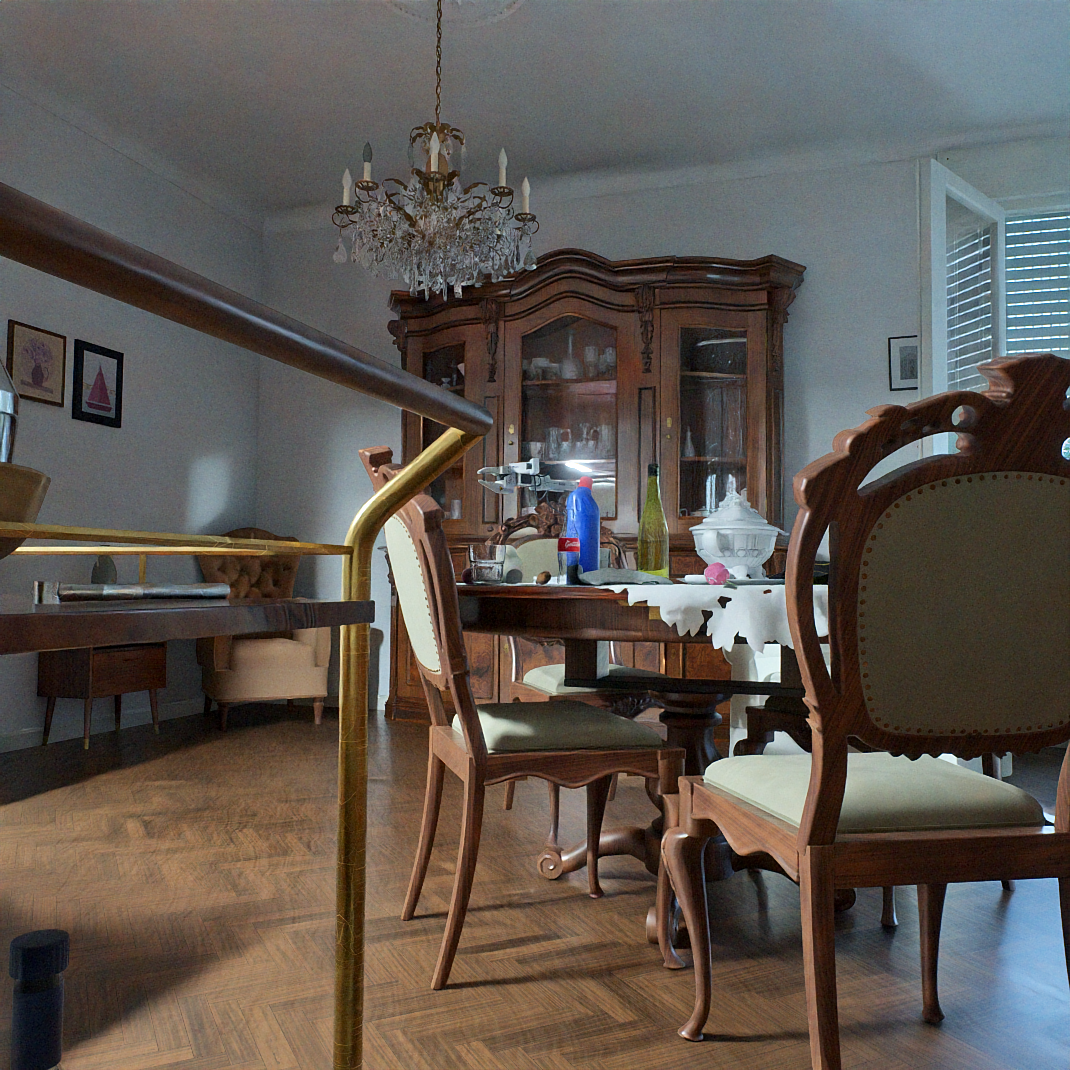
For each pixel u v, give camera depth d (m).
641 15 3.938
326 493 5.986
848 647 1.221
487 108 4.728
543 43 4.150
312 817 3.185
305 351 0.424
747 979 1.922
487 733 1.966
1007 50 4.175
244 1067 1.561
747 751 2.621
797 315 5.150
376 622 5.840
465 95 4.603
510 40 4.129
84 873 2.568
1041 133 4.810
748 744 2.623
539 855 2.555
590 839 2.394
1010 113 4.735
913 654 1.227
